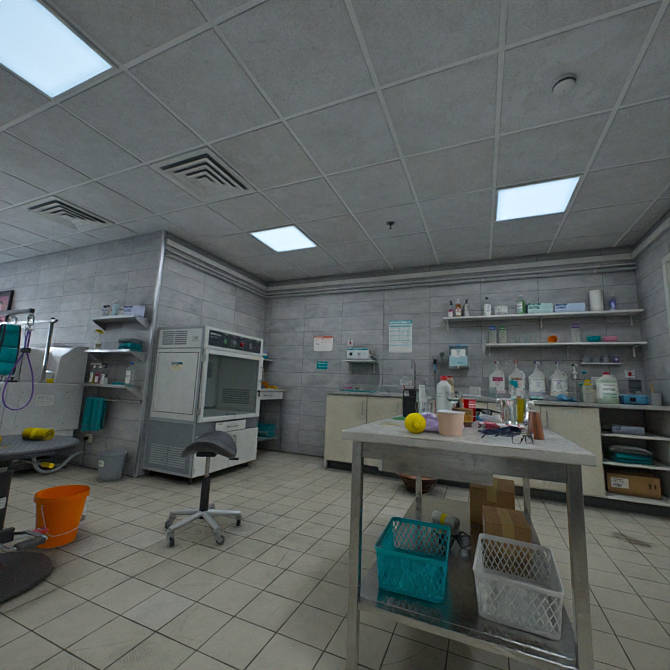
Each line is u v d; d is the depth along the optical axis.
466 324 4.145
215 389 4.300
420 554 1.482
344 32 1.553
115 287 3.875
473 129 2.096
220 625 1.353
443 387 1.755
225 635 1.300
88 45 1.652
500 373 3.918
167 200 3.077
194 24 1.545
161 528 2.208
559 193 2.709
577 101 1.866
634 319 3.501
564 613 1.135
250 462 4.131
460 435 1.195
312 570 1.782
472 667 1.198
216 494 2.914
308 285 5.087
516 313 3.944
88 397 3.596
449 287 4.292
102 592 1.529
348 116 2.035
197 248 4.118
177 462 3.204
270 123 2.124
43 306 4.406
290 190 2.838
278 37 1.588
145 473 3.423
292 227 3.486
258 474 3.605
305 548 2.018
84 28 1.583
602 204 2.855
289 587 1.624
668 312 2.919
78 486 2.141
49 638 1.250
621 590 1.714
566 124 2.028
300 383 4.931
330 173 2.600
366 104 1.944
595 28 1.493
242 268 4.834
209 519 2.099
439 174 2.547
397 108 1.962
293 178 2.671
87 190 2.966
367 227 3.439
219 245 4.049
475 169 2.473
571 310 3.583
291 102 1.951
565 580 1.786
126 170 2.668
